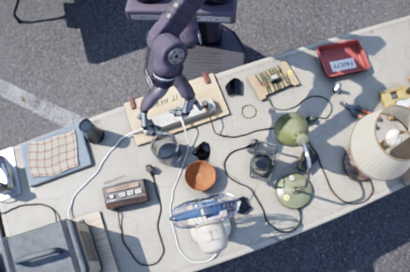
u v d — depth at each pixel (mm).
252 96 1670
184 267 1464
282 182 1526
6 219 1547
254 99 1666
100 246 1486
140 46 2618
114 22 2693
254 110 1650
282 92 1670
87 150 1607
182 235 1504
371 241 2149
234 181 1559
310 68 1701
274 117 1637
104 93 2522
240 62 2263
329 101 1643
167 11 1028
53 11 2763
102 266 1444
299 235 2188
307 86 1674
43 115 2496
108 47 2630
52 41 2676
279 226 1497
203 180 1560
